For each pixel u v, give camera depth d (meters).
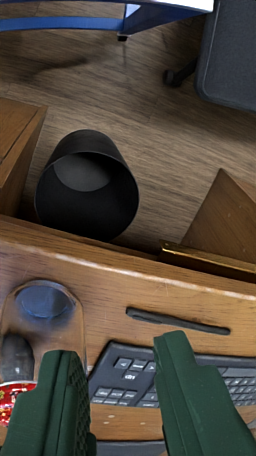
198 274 0.333
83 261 0.280
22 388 0.179
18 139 0.563
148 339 0.347
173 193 1.117
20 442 0.055
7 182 0.439
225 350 0.384
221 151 1.052
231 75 0.483
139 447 0.538
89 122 0.953
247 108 0.527
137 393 0.385
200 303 0.325
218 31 0.447
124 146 1.008
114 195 0.977
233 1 0.413
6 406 0.172
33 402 0.070
